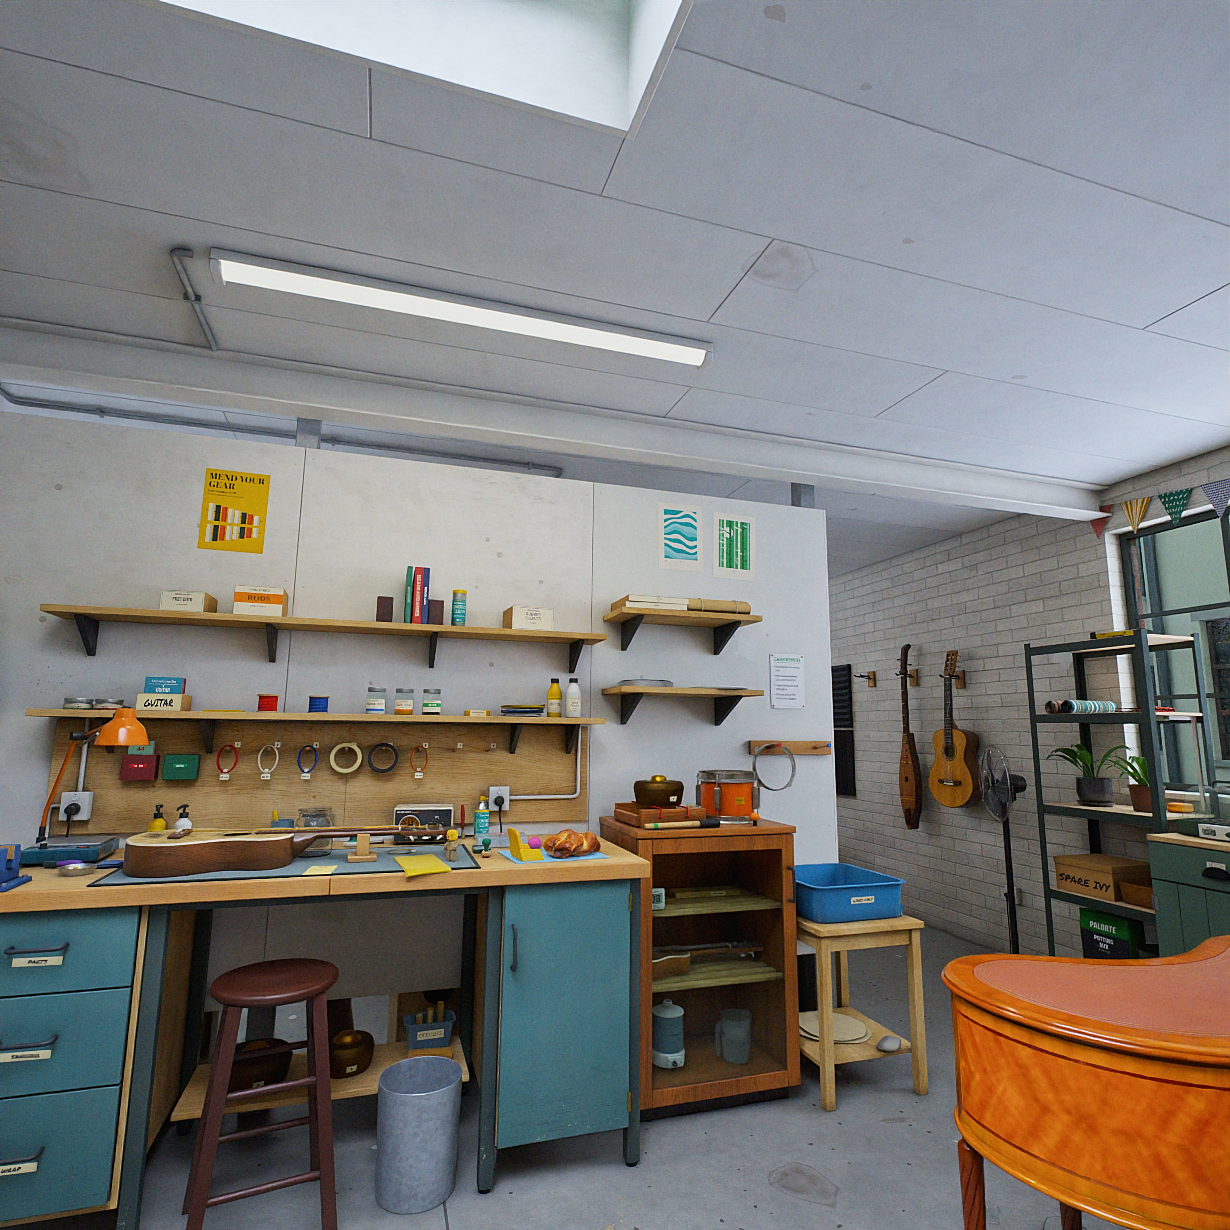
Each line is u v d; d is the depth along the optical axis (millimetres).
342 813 2505
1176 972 1497
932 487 3403
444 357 2492
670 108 1487
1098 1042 1186
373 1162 2077
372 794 2543
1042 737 3982
